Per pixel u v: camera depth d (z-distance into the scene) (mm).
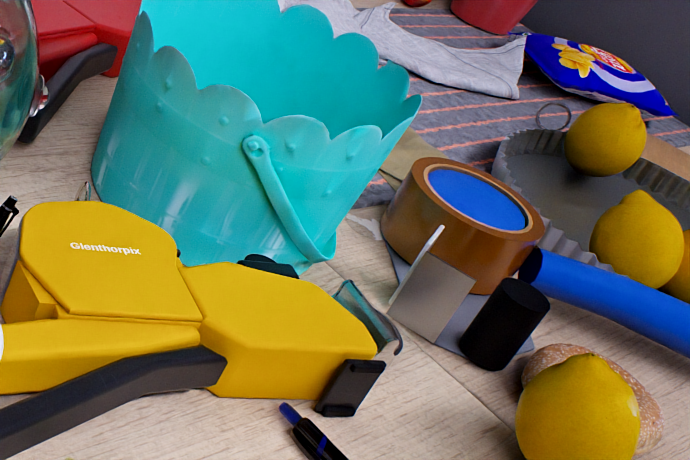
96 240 556
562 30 1328
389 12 1158
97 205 585
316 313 565
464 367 646
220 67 746
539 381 558
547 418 545
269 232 620
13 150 689
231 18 727
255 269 582
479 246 694
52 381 496
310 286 585
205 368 523
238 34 734
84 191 675
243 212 608
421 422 586
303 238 616
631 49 1266
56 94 702
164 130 604
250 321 540
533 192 886
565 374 547
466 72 1057
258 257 601
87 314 507
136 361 500
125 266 545
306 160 584
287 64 736
